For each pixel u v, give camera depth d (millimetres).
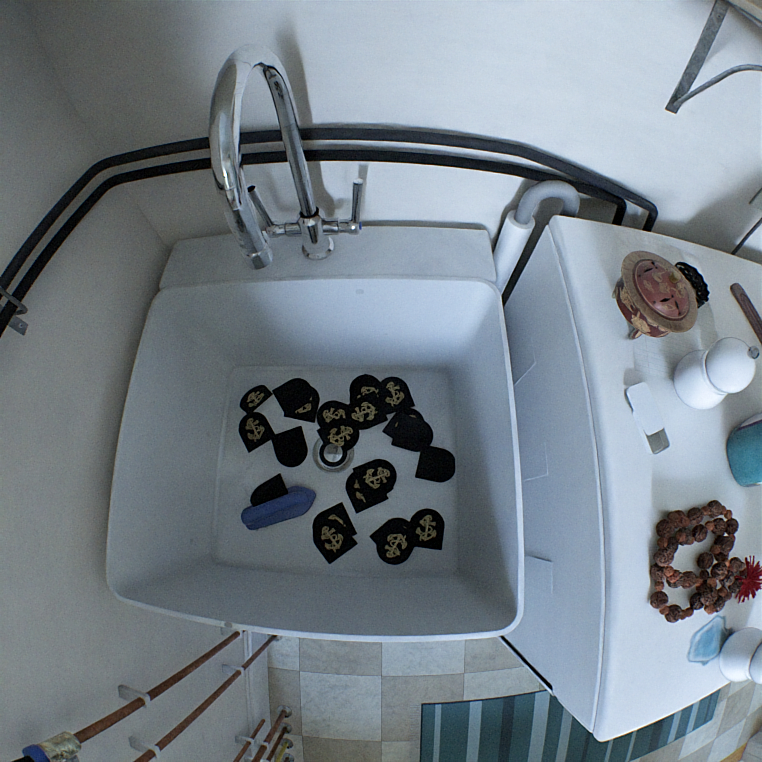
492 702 997
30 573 277
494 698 1003
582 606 354
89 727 230
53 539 333
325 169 486
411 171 491
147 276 568
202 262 551
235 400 793
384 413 779
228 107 187
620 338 394
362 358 782
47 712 199
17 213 257
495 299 531
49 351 352
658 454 346
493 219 581
